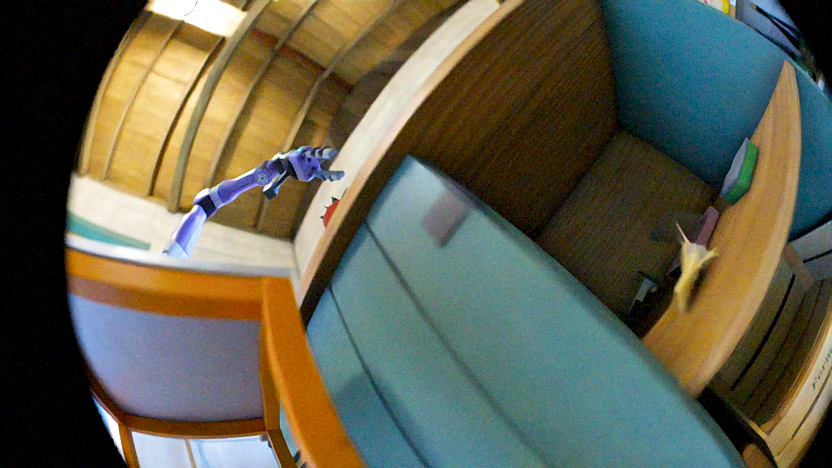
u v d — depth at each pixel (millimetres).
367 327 260
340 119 1882
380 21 1382
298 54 1386
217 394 213
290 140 1638
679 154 474
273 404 274
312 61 1527
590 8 263
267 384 241
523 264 180
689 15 135
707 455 64
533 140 423
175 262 117
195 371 168
